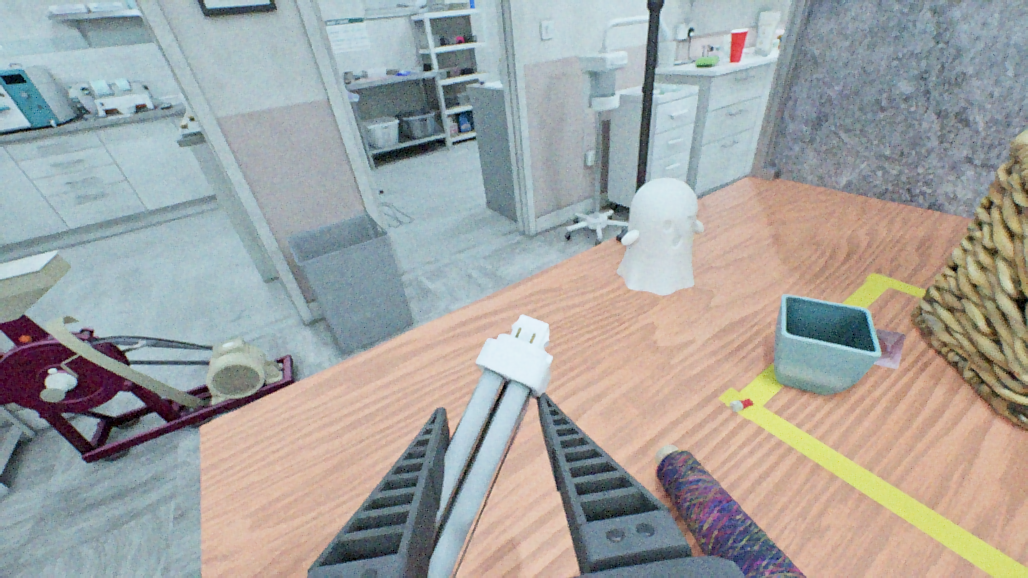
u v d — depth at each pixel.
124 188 3.497
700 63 2.538
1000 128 0.703
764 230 0.815
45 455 1.607
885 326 0.558
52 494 1.455
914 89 0.770
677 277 0.662
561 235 2.786
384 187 4.037
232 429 0.515
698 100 2.584
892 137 0.823
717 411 0.469
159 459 1.539
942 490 0.374
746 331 0.576
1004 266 0.424
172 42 1.448
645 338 0.584
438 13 4.422
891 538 0.346
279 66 1.654
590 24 2.373
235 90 1.610
